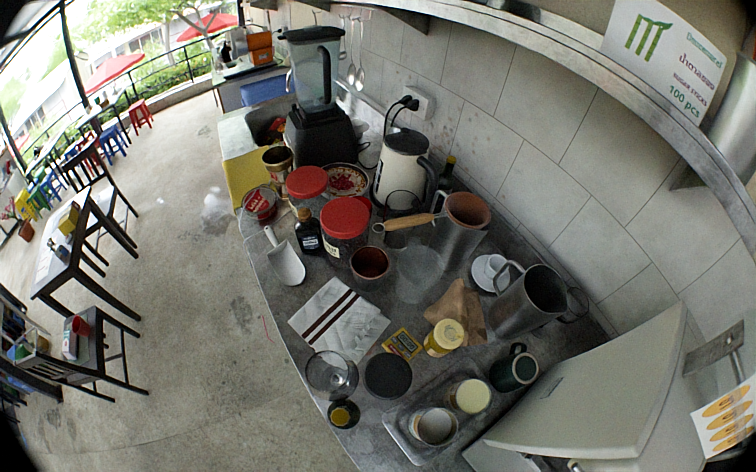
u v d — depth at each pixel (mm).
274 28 1771
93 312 746
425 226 752
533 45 213
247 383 1114
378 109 994
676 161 235
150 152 2310
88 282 750
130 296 1259
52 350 682
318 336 527
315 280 618
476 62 530
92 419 576
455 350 533
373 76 919
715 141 98
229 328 1291
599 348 341
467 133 668
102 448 475
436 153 816
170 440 770
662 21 97
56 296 987
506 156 589
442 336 450
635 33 137
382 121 986
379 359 423
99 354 653
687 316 171
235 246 1646
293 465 871
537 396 388
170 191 1924
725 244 162
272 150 692
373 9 655
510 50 439
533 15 346
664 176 267
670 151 241
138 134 2579
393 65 792
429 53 638
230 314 1346
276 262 629
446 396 448
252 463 832
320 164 801
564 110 406
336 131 755
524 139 523
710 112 139
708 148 90
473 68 547
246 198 713
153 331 1161
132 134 2621
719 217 171
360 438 401
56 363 315
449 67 607
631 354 229
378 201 755
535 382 465
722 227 167
